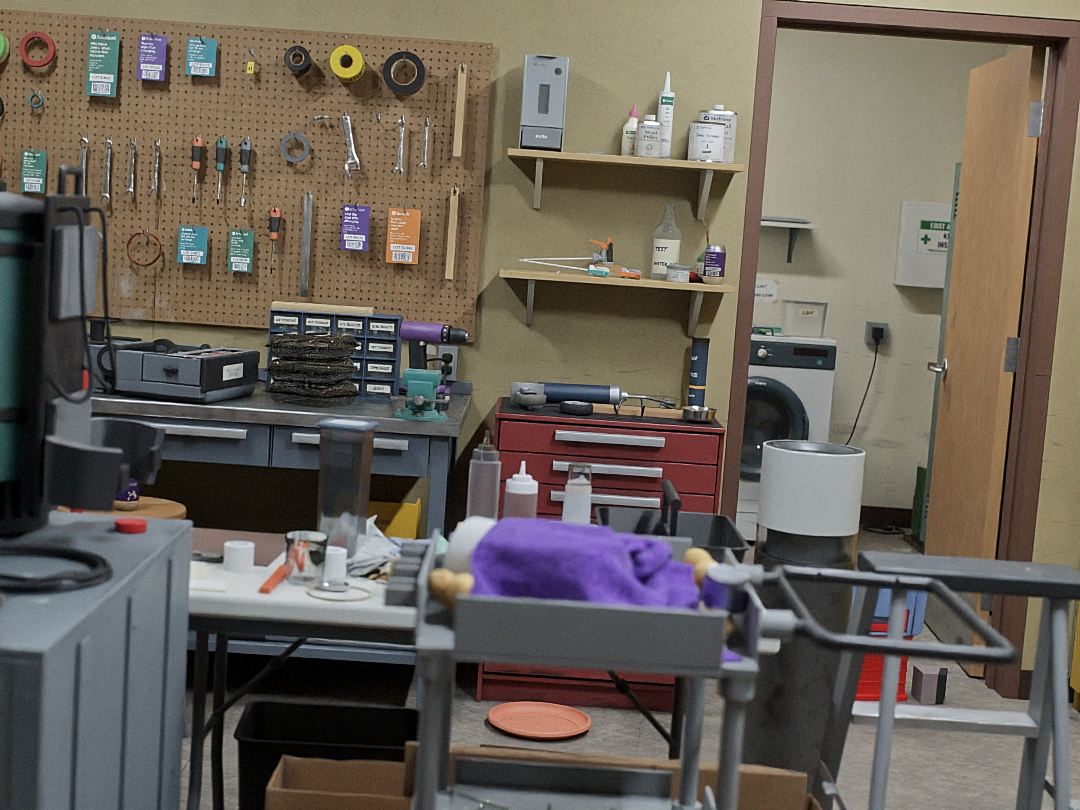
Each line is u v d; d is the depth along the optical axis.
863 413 8.603
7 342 2.675
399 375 5.149
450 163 5.273
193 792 3.266
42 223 2.691
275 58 5.238
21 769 2.093
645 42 5.254
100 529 2.838
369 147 5.268
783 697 3.931
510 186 5.305
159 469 5.409
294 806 2.803
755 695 3.973
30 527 2.756
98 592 2.394
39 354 2.655
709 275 5.135
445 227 5.295
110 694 2.439
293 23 5.250
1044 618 2.989
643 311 5.348
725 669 2.132
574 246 5.326
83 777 2.285
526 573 2.258
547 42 5.255
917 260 8.375
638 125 5.149
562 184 5.304
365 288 5.317
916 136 8.446
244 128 5.262
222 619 3.074
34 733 2.088
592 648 2.117
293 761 2.975
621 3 5.241
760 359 7.735
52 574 2.485
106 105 5.255
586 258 5.267
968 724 3.012
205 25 5.227
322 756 3.361
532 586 2.249
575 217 5.315
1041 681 3.005
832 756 3.047
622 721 4.938
